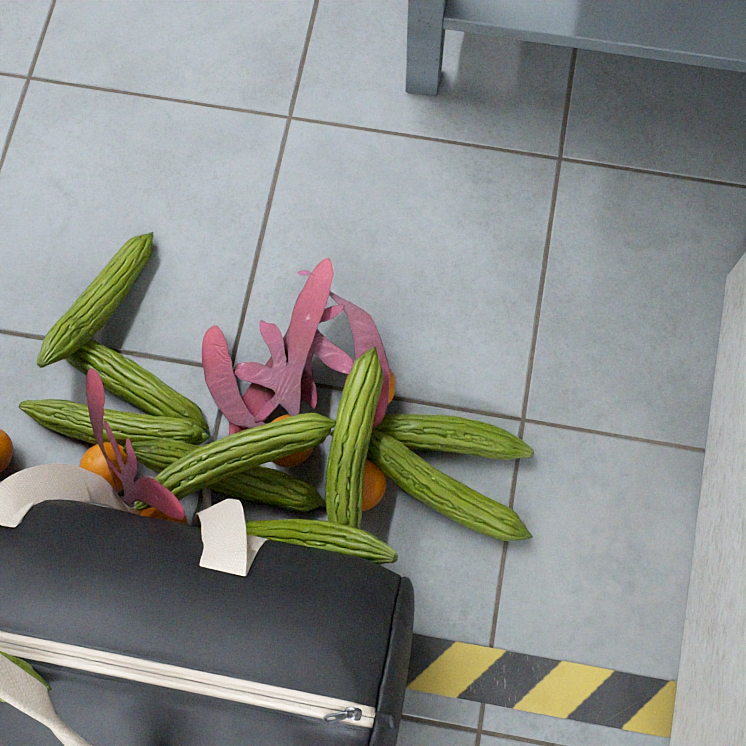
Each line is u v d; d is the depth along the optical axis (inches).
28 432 42.13
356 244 44.54
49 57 47.68
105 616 30.41
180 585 31.38
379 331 43.29
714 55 40.89
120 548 32.37
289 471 41.48
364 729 29.51
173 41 47.85
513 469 41.41
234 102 46.80
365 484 39.35
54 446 41.93
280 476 40.14
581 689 38.70
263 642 30.21
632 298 43.60
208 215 45.06
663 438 41.71
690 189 45.15
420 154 45.86
